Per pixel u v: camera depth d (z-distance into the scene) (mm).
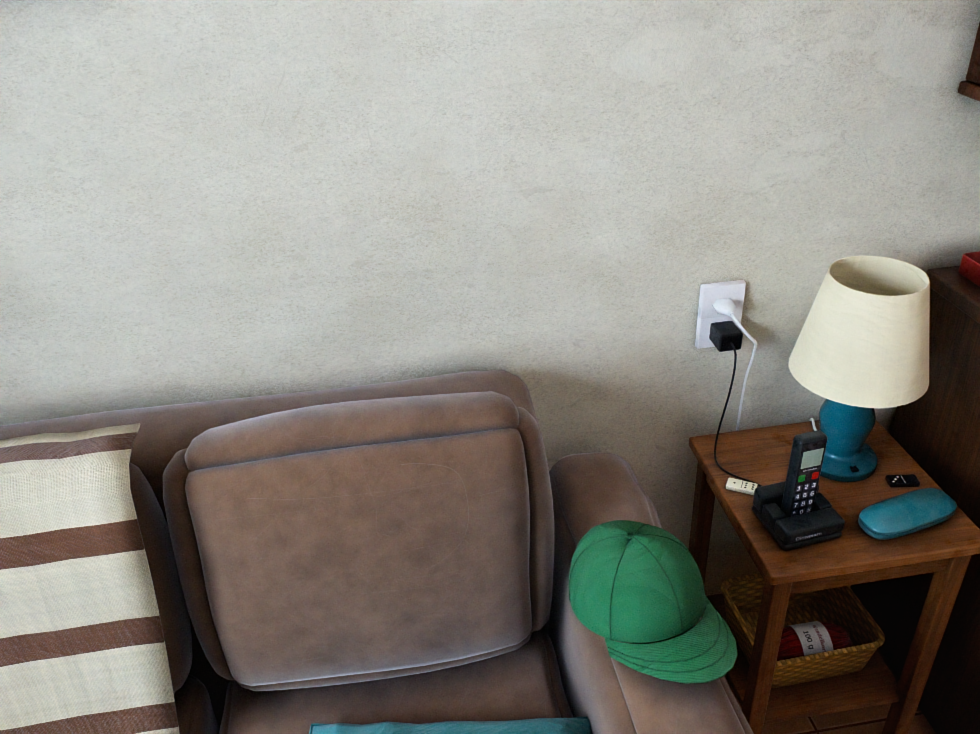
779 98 1241
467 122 1190
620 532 1099
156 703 1111
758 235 1357
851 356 1235
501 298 1347
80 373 1305
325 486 1071
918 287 1273
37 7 1036
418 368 1393
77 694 1090
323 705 1233
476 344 1385
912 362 1231
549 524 1184
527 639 1255
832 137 1287
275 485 1066
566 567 1258
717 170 1287
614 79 1190
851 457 1391
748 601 1631
